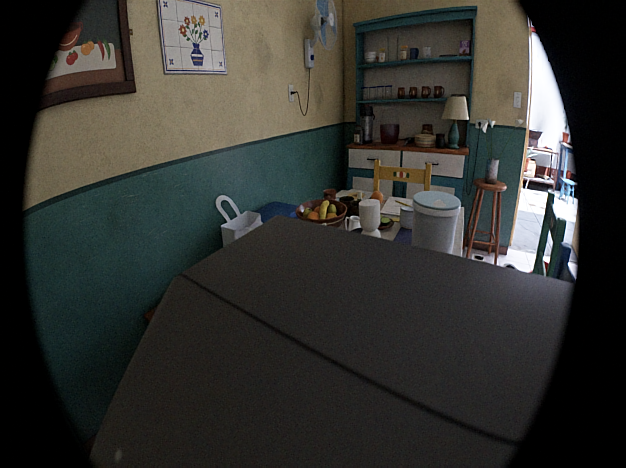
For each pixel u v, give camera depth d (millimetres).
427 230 541
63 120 898
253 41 1745
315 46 2412
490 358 100
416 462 76
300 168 2453
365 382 99
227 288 160
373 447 83
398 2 2433
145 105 1199
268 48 1881
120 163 1136
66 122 911
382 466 79
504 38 1973
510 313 120
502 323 115
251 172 1900
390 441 83
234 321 137
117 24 1009
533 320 113
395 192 2548
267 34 1851
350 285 154
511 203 2298
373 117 2902
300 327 128
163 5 1179
